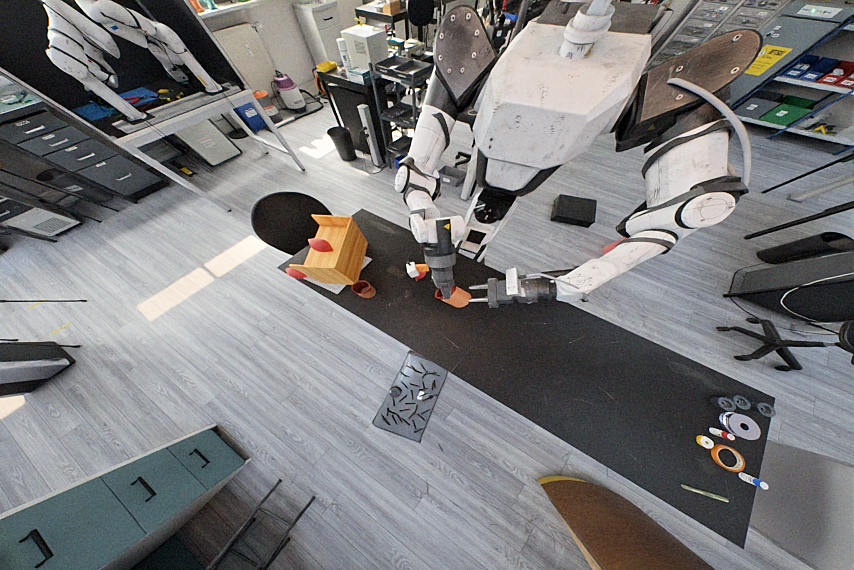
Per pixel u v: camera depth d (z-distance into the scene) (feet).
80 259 5.781
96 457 3.898
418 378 3.695
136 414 4.191
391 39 5.088
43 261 5.760
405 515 3.539
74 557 2.001
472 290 2.750
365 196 6.760
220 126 8.019
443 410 4.192
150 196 6.812
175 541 3.353
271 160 7.561
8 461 3.880
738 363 4.540
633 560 2.242
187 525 3.501
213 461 3.422
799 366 4.195
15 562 1.832
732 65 0.835
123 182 6.173
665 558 2.273
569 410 2.163
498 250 5.835
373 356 4.642
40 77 4.105
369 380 4.435
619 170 7.231
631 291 5.281
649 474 1.940
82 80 3.533
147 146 7.134
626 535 2.517
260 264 5.681
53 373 4.391
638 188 6.850
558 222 6.254
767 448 2.476
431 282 2.804
